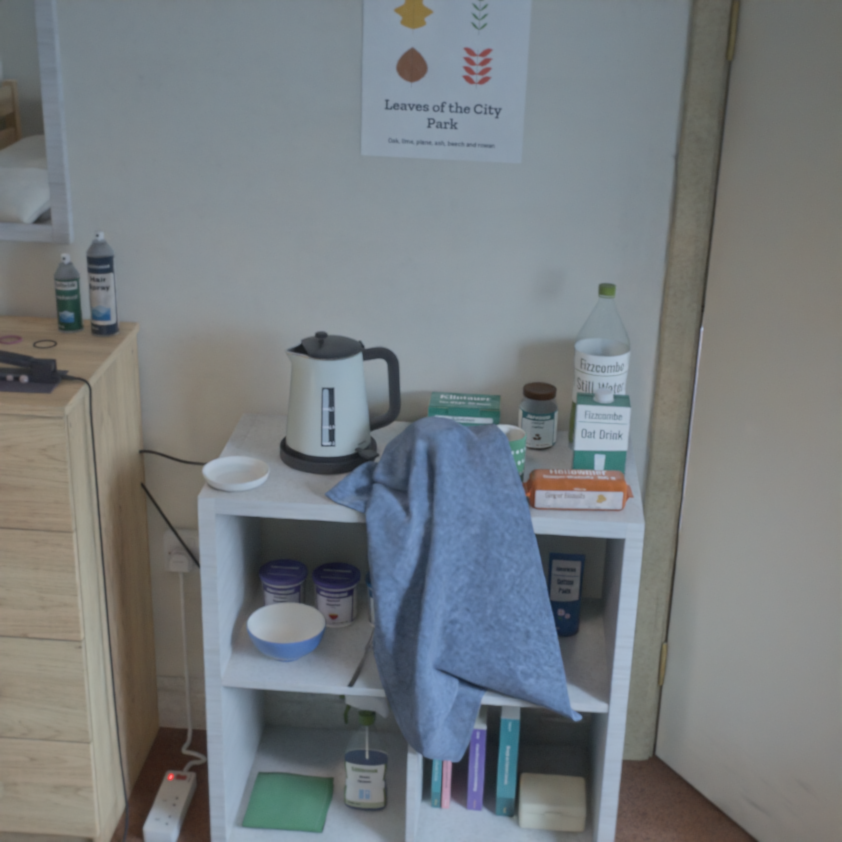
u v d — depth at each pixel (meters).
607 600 2.639
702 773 2.835
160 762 2.909
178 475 2.801
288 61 2.462
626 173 2.491
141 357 2.707
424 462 2.343
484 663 2.422
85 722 2.495
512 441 2.331
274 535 2.838
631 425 2.680
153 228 2.603
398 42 2.433
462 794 2.790
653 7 2.377
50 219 2.597
